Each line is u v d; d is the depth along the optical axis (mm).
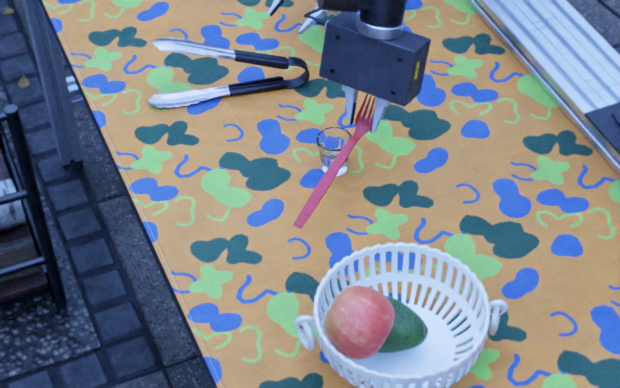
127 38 1986
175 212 1704
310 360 1516
